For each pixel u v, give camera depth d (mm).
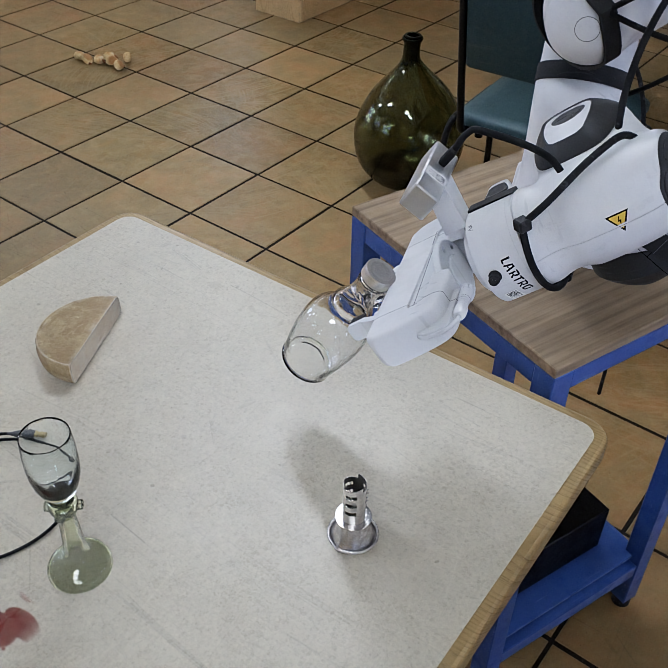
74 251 1204
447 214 761
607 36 903
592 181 691
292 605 779
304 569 809
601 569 1528
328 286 2411
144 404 974
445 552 826
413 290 781
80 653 741
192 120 3184
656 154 672
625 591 1604
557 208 707
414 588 795
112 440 931
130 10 4049
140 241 1225
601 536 1583
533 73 2007
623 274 808
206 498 872
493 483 892
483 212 755
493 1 1942
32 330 1071
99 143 3037
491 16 1970
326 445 930
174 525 846
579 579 1512
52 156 2964
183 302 1118
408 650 747
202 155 2981
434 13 4075
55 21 3927
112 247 1213
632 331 1054
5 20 3929
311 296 1133
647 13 916
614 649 1574
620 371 2156
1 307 1105
